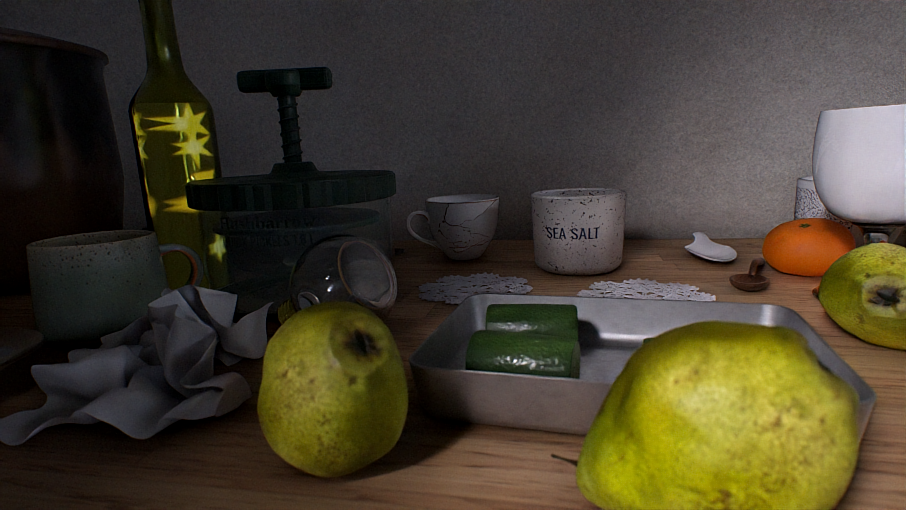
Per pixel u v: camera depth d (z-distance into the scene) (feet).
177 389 1.015
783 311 1.106
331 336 0.690
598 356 1.147
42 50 1.884
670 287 1.642
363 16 2.536
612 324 1.218
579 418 0.836
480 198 2.287
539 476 0.763
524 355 0.922
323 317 0.717
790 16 2.175
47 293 1.338
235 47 2.704
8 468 0.857
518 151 2.505
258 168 2.809
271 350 0.743
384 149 2.642
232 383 0.947
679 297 1.528
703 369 0.568
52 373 1.018
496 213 2.125
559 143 2.458
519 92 2.452
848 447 0.539
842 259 1.157
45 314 1.351
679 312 1.176
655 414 0.579
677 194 2.393
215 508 0.731
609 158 2.424
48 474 0.834
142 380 0.986
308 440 0.679
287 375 0.696
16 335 1.338
